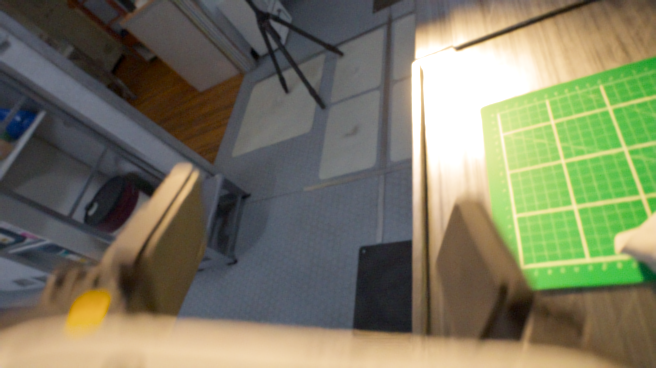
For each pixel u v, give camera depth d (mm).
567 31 436
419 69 525
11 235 2021
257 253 1794
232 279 1794
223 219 2081
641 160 320
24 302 2968
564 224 328
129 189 1957
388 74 1958
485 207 108
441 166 434
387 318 1278
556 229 329
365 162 1718
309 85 2037
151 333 51
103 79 5071
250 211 1989
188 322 1804
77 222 1653
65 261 2438
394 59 1996
